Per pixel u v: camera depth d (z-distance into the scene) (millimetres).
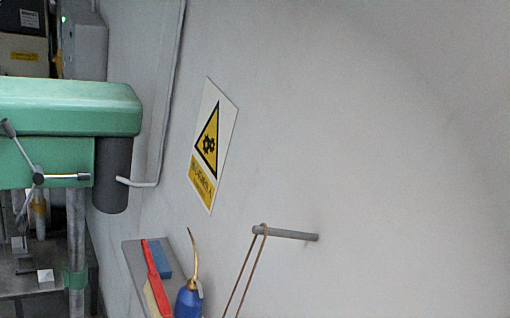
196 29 927
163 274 1117
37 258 1494
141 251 1201
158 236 1362
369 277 529
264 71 698
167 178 1219
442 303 438
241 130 793
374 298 524
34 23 3193
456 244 421
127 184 1255
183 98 1043
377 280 516
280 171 688
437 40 434
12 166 1126
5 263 1445
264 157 729
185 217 1115
